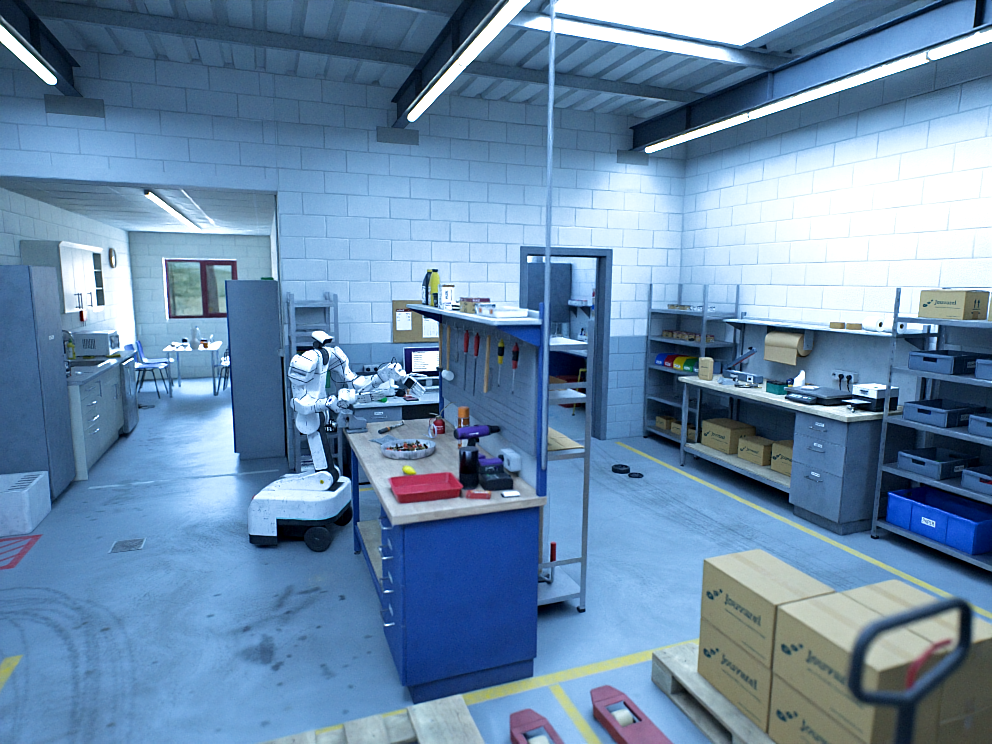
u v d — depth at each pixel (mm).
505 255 6420
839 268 5214
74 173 5001
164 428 7509
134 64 5042
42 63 4136
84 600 3505
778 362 5550
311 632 3209
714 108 5535
